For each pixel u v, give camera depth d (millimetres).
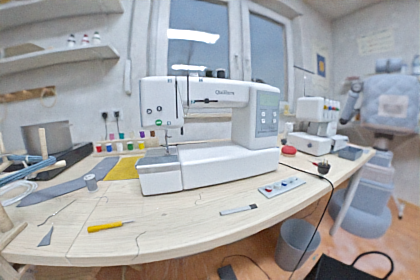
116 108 753
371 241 542
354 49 1144
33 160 156
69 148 422
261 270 579
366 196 668
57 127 360
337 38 1310
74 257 108
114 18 616
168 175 284
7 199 146
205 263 646
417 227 444
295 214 1014
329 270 352
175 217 225
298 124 721
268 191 291
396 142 857
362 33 987
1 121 406
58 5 374
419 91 375
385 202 559
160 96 276
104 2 489
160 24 811
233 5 953
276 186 299
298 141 597
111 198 256
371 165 673
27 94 482
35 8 312
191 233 190
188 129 959
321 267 381
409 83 410
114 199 254
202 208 253
